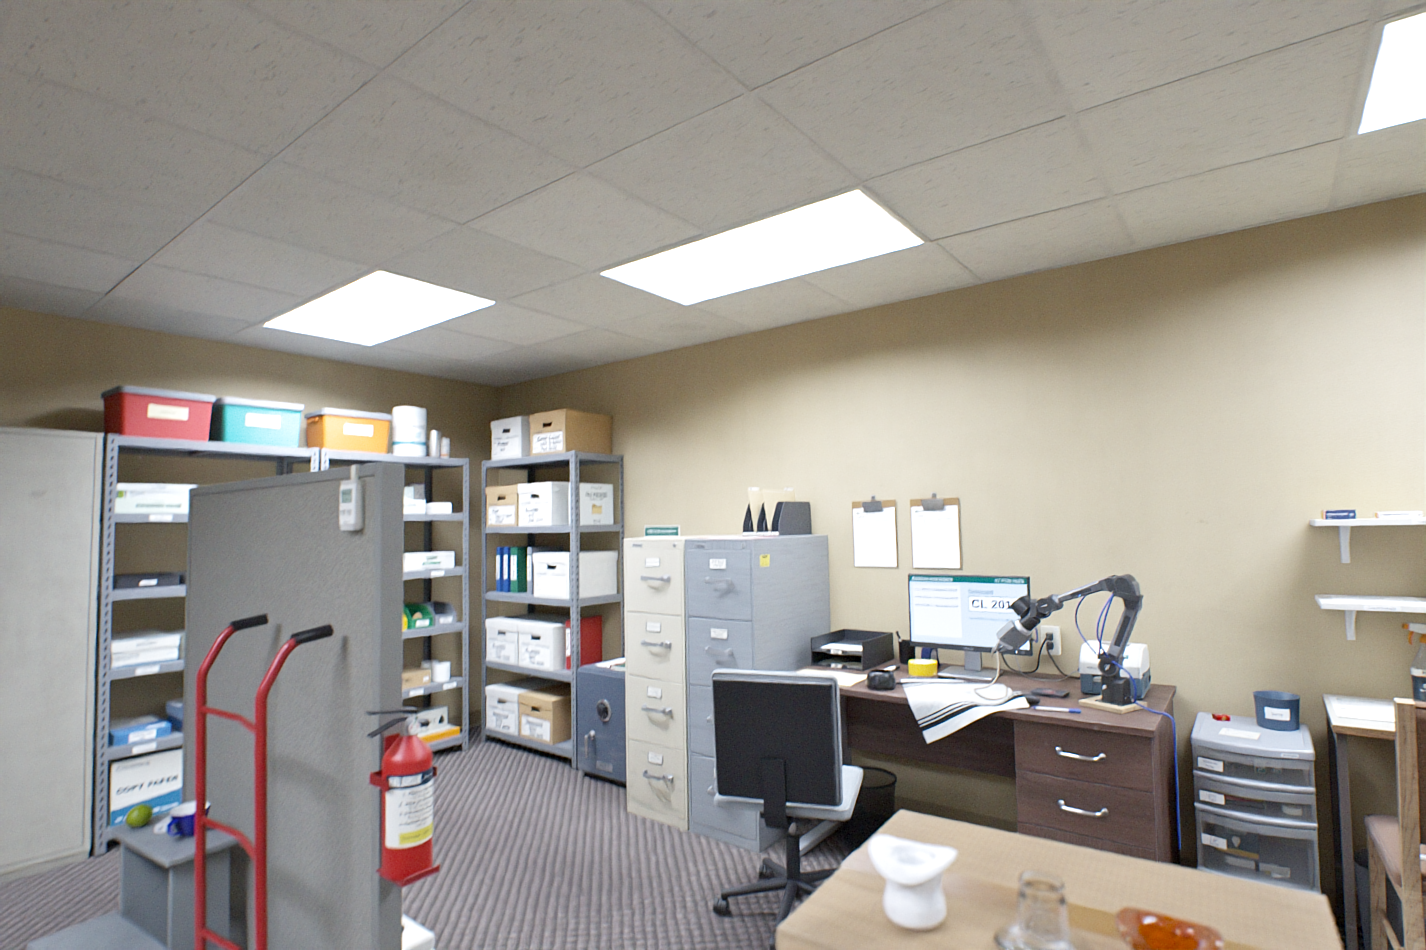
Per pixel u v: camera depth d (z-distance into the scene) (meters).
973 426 3.200
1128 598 2.361
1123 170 2.170
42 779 2.878
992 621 2.902
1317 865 2.135
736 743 2.359
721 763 2.377
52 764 2.906
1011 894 0.747
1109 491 2.856
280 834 1.993
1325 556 2.435
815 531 3.666
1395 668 2.309
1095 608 2.867
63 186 2.123
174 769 3.273
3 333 3.198
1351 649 2.380
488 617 5.165
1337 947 0.634
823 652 3.322
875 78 1.702
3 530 2.833
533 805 3.552
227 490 2.333
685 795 3.245
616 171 2.134
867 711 3.273
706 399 4.141
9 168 1.999
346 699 1.787
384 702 1.695
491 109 1.798
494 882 2.777
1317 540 2.450
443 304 3.359
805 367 3.746
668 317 3.662
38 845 2.853
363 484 1.771
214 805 2.307
